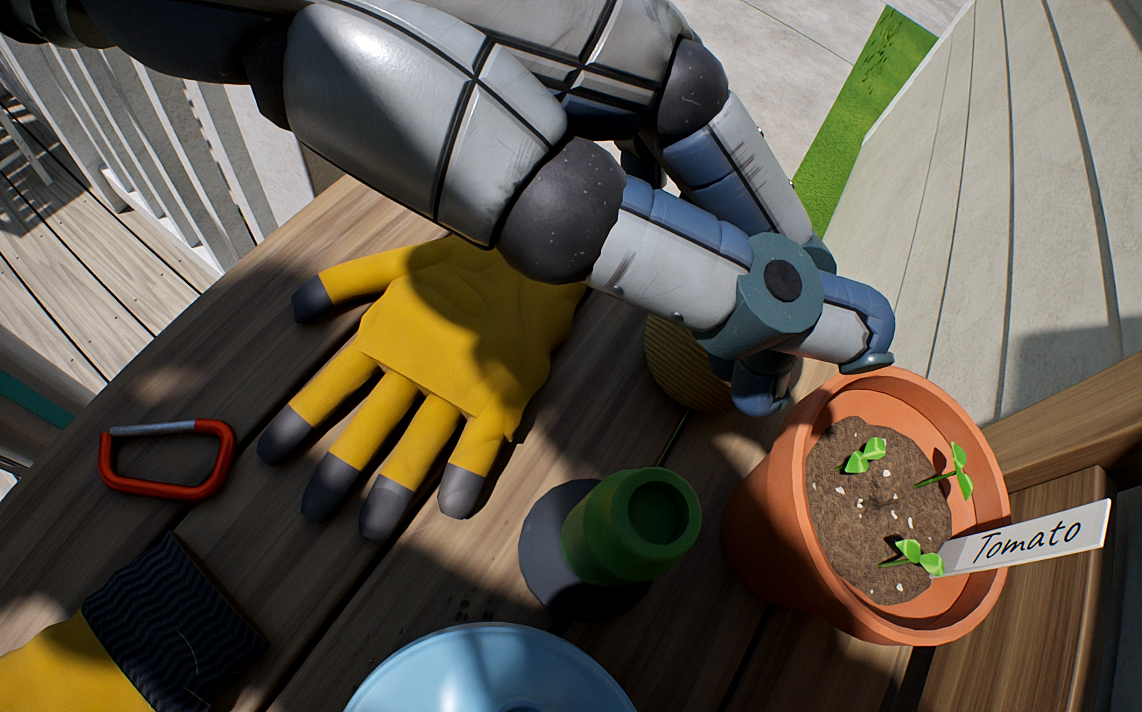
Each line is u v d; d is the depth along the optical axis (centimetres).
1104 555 18.4
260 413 23.0
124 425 21.2
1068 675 15.9
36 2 5.5
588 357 27.8
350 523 21.8
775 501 17.3
